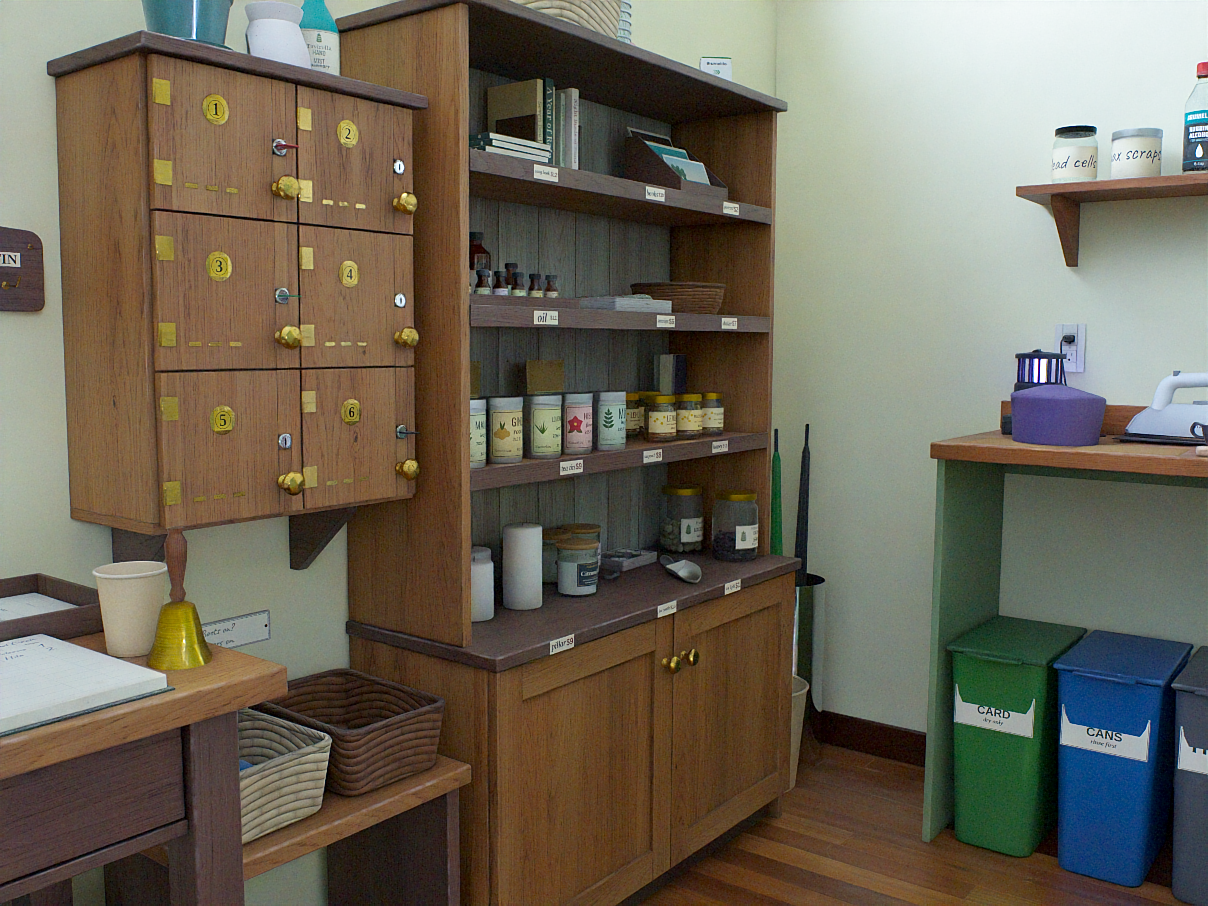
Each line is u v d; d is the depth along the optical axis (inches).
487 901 69.51
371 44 70.19
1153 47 95.60
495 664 67.05
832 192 115.27
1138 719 85.56
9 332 56.64
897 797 105.64
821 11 114.44
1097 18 98.20
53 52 57.43
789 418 120.33
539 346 89.34
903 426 112.44
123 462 55.88
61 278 58.47
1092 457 83.62
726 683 90.64
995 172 104.86
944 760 97.44
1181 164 95.00
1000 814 93.31
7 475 57.03
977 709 93.51
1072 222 98.52
